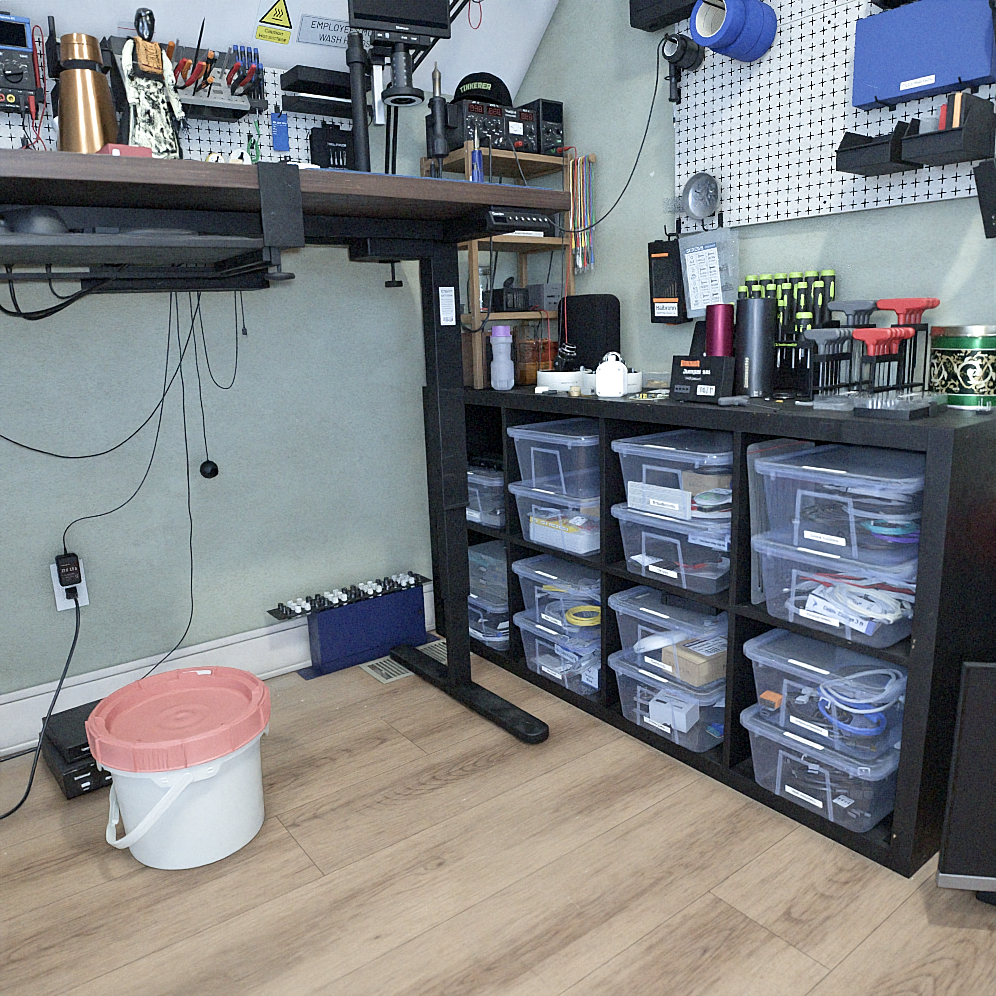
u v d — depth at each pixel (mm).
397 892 1314
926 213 1481
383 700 2011
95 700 1899
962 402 1326
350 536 2276
